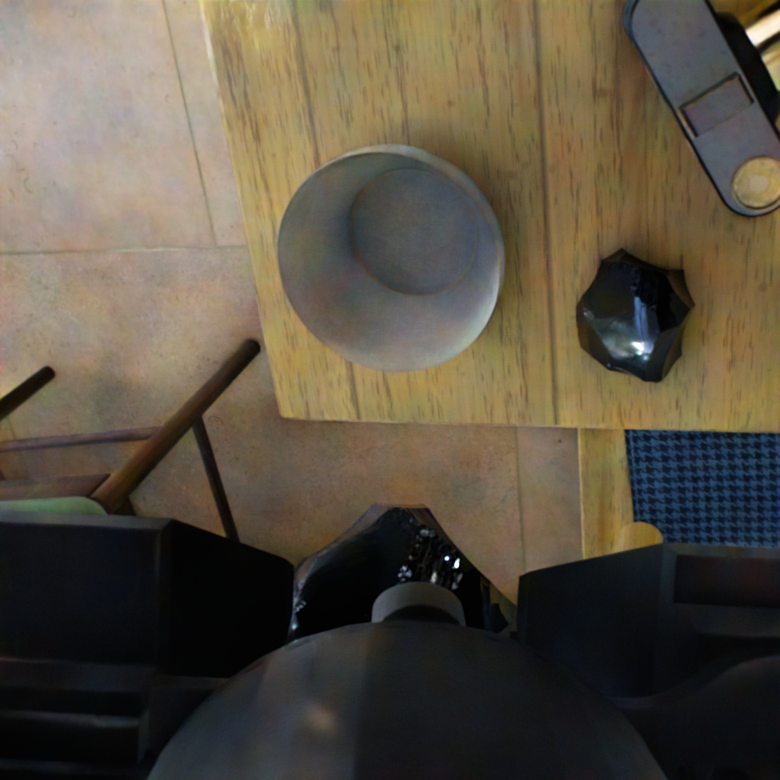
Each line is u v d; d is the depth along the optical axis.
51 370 1.588
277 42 0.421
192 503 1.650
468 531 1.518
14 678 0.111
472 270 0.439
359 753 0.065
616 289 0.410
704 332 0.431
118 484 1.115
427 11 0.398
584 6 0.381
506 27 0.393
